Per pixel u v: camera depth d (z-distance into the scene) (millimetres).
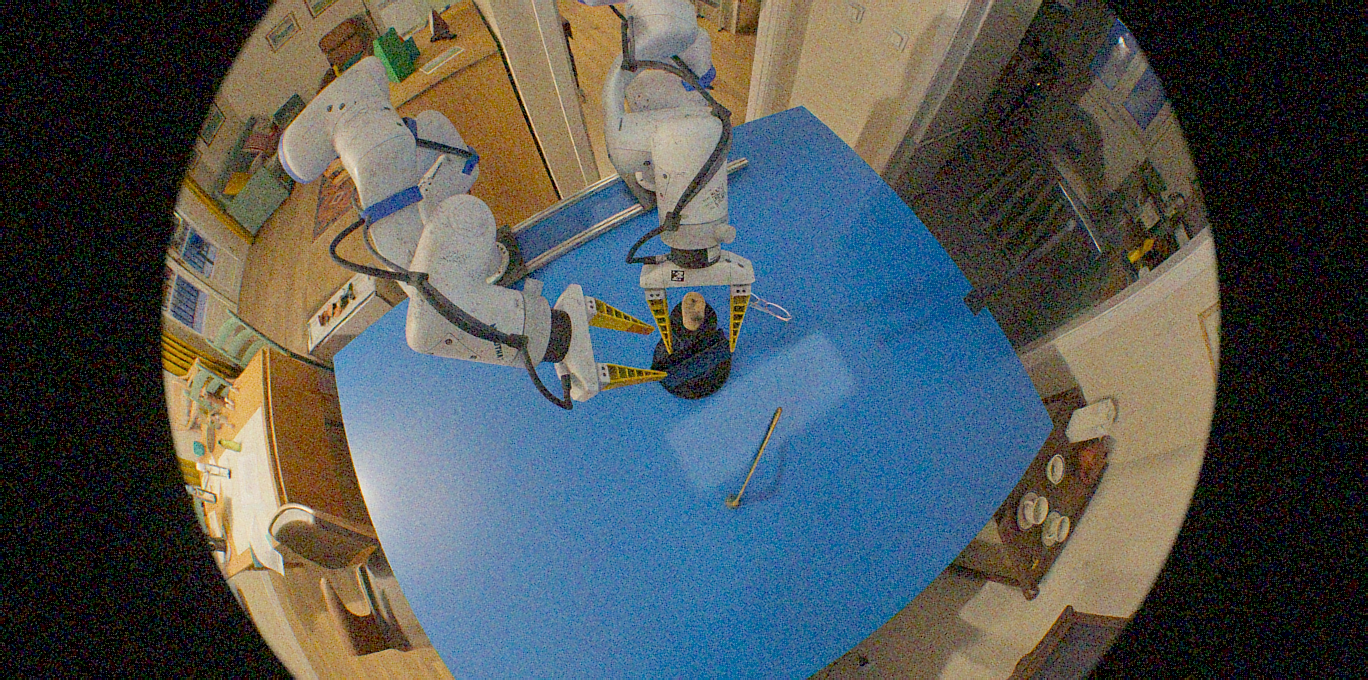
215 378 817
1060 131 2104
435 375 776
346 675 867
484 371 782
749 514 685
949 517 661
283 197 2138
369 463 687
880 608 595
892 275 873
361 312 1387
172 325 757
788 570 641
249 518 618
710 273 431
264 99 1865
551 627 586
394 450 705
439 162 575
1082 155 1991
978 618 766
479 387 769
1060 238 511
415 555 617
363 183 268
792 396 769
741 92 2368
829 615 599
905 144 1311
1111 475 721
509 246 867
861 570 633
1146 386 576
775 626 595
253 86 1552
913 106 1098
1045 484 790
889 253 896
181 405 676
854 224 926
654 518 682
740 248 892
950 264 891
